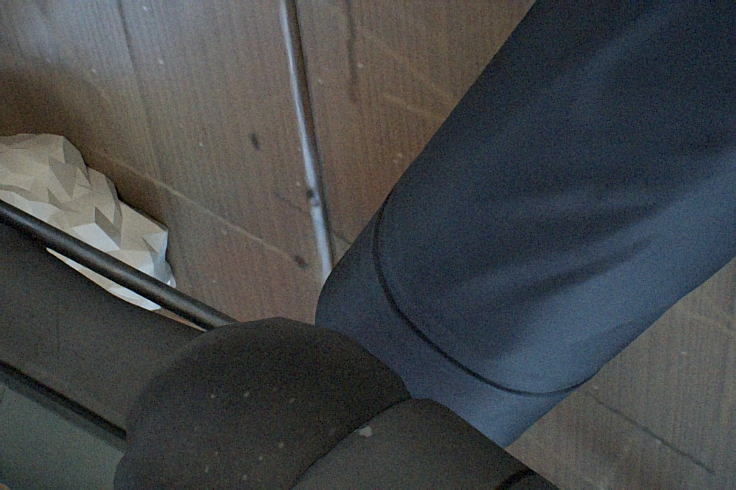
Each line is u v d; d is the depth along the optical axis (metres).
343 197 0.395
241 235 0.433
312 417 0.124
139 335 0.136
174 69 0.397
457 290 0.303
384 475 0.120
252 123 0.395
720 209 0.255
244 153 0.406
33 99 0.442
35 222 0.147
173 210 0.443
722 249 0.270
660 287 0.281
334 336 0.133
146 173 0.437
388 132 0.368
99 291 0.142
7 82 0.443
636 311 0.290
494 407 0.328
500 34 0.327
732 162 0.242
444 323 0.313
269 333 0.131
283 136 0.392
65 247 0.145
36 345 0.136
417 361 0.327
